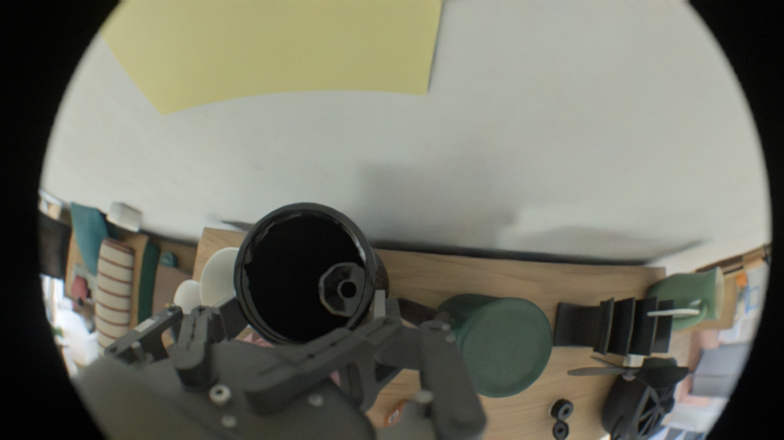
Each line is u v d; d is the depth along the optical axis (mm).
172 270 461
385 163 140
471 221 222
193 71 60
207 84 70
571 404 223
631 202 137
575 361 262
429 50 64
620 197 135
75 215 299
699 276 176
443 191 169
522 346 160
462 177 147
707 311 136
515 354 158
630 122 70
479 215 205
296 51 64
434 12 50
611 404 209
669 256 286
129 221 276
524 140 104
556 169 122
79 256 410
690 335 998
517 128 97
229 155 133
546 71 64
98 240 361
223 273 217
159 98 68
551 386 251
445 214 211
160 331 63
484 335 162
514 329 164
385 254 294
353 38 61
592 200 148
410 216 224
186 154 126
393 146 123
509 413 240
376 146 124
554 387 250
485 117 94
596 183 126
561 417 217
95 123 56
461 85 79
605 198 141
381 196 186
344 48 65
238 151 129
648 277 306
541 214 187
